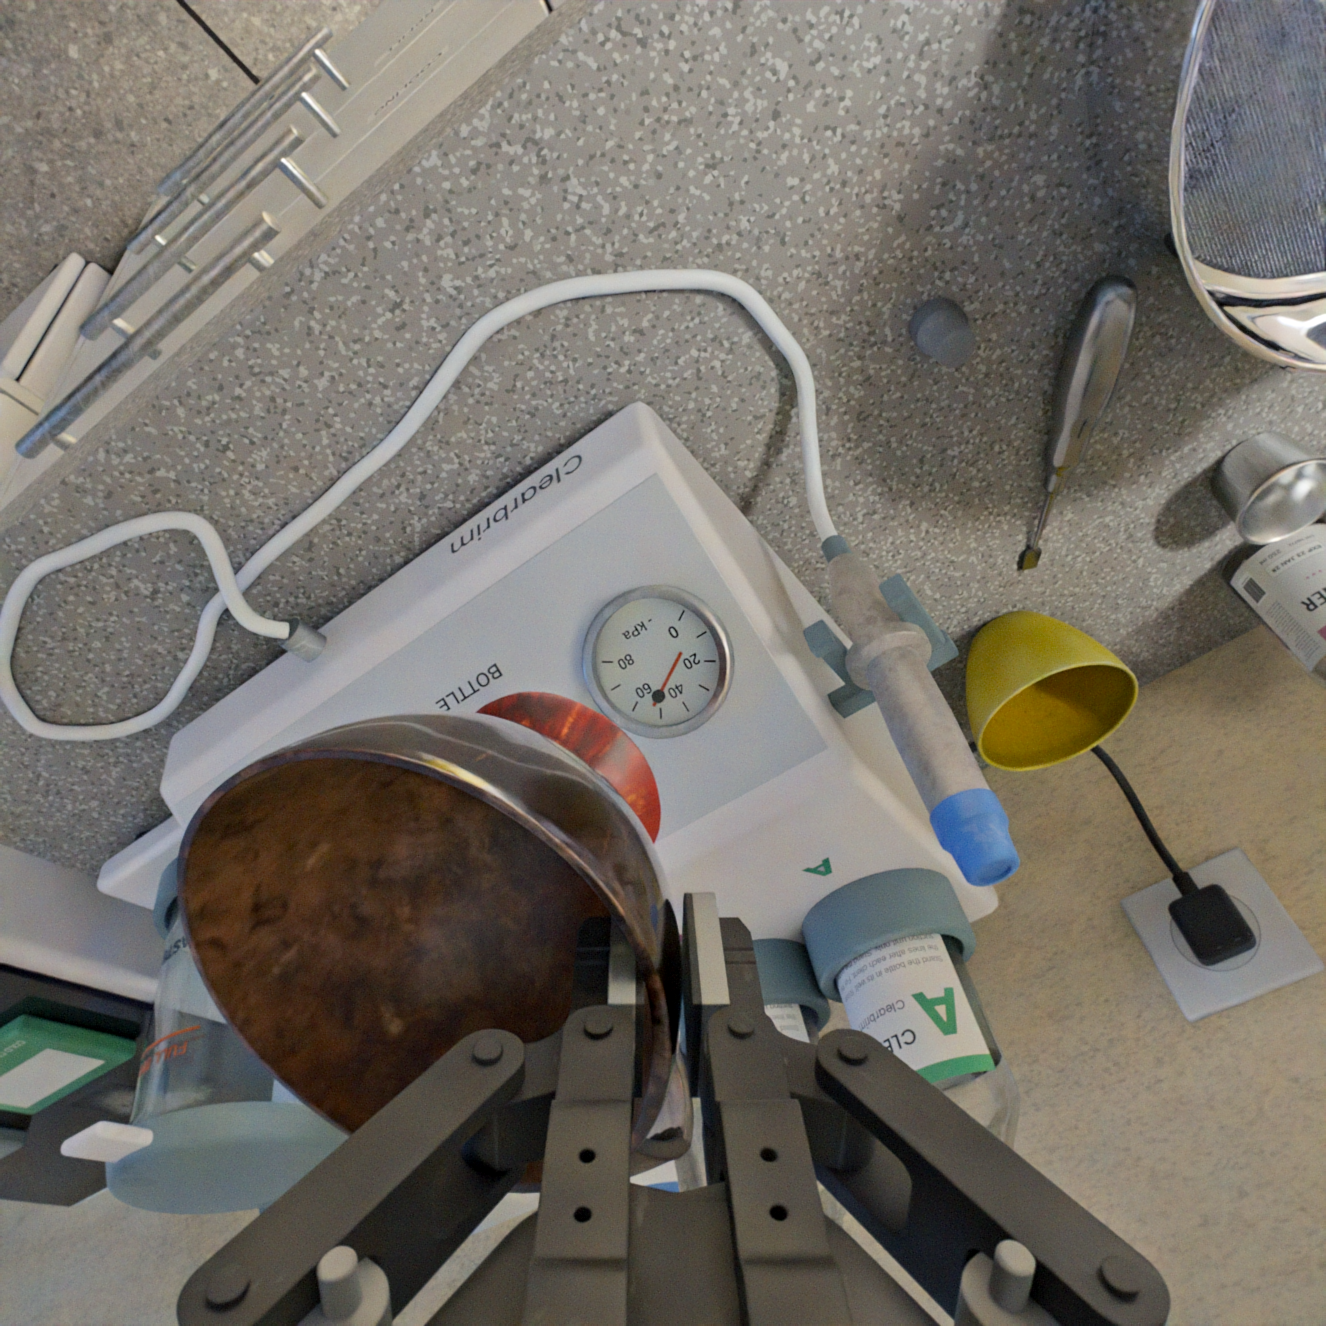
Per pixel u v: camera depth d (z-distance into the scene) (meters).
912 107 0.367
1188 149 0.398
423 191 0.355
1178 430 0.513
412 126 0.559
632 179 0.366
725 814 0.405
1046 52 0.361
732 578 0.391
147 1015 0.694
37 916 0.637
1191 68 0.307
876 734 0.461
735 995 0.176
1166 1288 0.119
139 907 0.704
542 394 0.425
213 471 0.420
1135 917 0.613
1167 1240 0.525
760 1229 0.120
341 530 0.456
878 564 0.542
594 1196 0.124
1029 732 0.610
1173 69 0.321
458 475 0.447
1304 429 0.530
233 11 1.013
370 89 0.699
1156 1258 0.524
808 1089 0.155
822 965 0.452
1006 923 0.667
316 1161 0.476
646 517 0.396
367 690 0.442
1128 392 0.487
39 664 0.478
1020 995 0.637
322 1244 0.122
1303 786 0.605
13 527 0.422
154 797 0.565
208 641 0.479
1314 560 0.553
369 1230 0.128
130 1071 0.752
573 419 0.437
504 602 0.418
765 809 0.400
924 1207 0.139
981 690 0.559
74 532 0.429
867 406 0.463
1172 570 0.596
